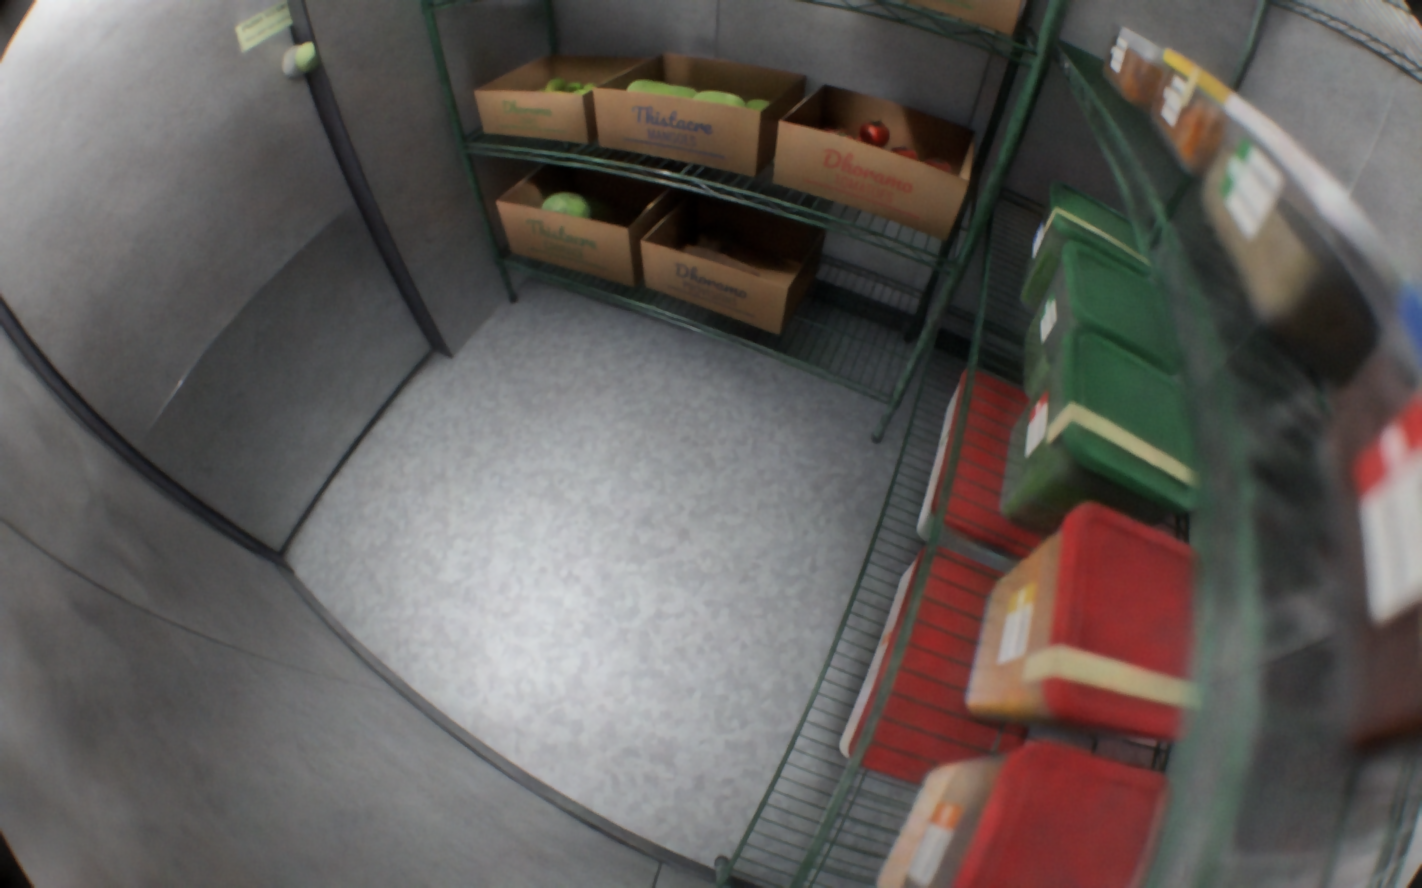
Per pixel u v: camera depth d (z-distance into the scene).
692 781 0.909
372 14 0.634
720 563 1.166
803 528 1.216
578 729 0.956
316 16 0.518
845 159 0.810
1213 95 0.202
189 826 0.131
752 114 0.813
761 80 0.994
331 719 0.522
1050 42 0.435
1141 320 0.503
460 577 1.116
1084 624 0.311
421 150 0.997
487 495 1.233
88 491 0.309
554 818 0.727
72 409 0.348
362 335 1.162
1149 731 0.256
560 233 1.279
